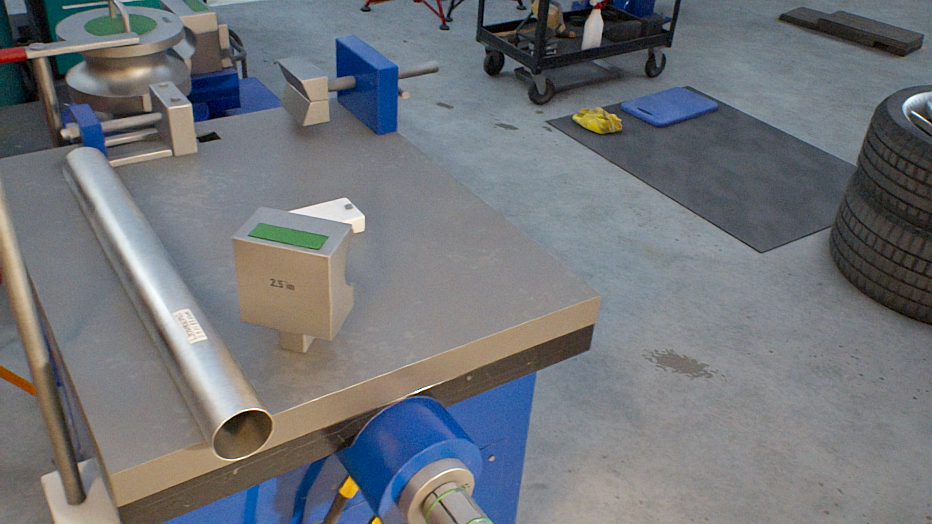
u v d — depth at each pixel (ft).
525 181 10.813
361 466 3.235
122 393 3.043
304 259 2.949
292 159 4.550
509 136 11.861
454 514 3.064
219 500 3.297
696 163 11.399
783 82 13.951
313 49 14.170
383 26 15.262
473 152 11.408
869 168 8.761
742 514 6.605
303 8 15.819
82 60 7.611
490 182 10.747
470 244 3.953
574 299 3.638
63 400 5.140
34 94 7.810
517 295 3.640
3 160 4.377
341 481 3.633
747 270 9.383
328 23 15.235
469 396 3.538
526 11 16.338
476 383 3.519
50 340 3.571
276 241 2.973
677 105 12.719
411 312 3.506
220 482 3.016
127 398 3.024
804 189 10.938
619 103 12.919
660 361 8.040
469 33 15.194
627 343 8.233
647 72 13.728
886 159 8.480
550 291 3.677
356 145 4.724
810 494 6.806
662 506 6.625
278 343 3.304
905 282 8.625
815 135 12.337
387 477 3.117
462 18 15.833
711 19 16.428
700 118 12.597
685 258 9.519
